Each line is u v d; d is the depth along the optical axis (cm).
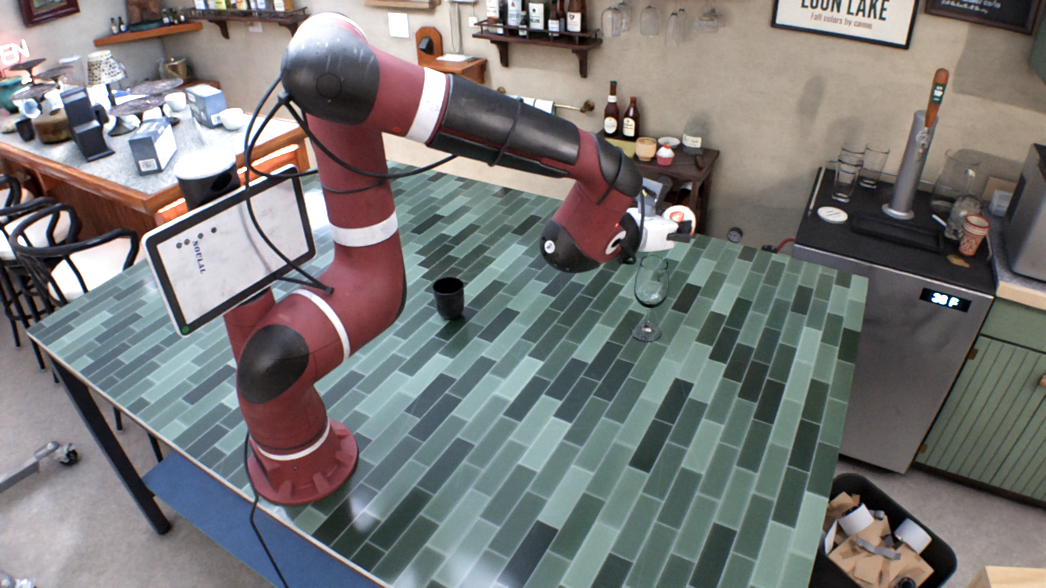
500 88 284.4
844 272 163.1
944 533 192.0
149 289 161.9
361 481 109.9
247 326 90.1
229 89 384.6
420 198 202.7
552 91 272.7
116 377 132.4
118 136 228.4
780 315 148.0
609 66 253.3
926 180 211.9
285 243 92.0
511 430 119.9
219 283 83.9
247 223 85.0
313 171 92.6
